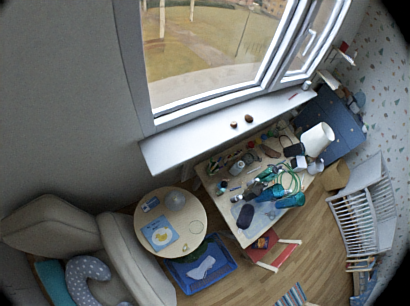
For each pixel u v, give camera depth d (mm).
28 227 240
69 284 361
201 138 551
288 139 1027
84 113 295
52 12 82
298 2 261
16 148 199
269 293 819
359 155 1131
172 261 958
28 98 161
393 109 447
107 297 470
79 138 343
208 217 1189
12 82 107
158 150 510
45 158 302
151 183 1003
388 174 622
